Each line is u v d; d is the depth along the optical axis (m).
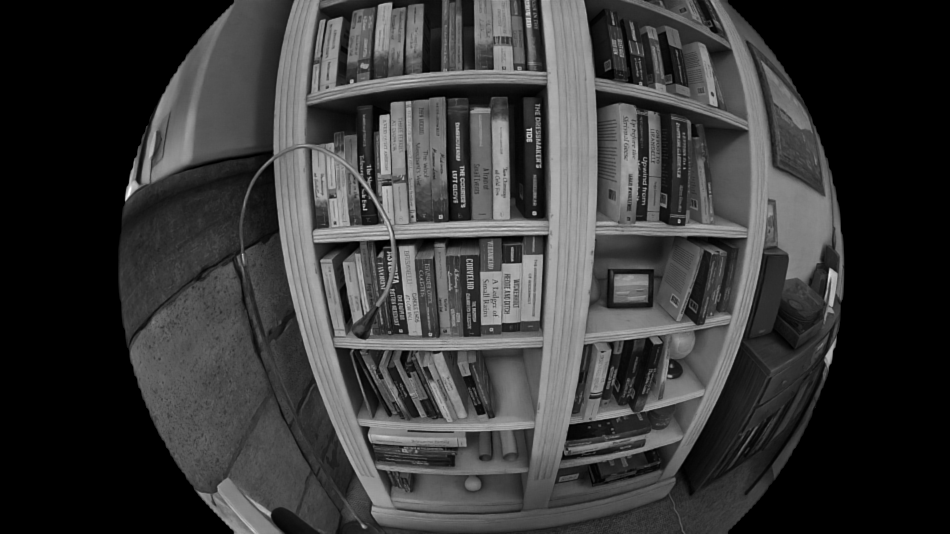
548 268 0.667
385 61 0.551
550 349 0.728
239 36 0.370
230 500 0.158
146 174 0.340
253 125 0.572
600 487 0.965
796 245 1.013
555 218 0.634
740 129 0.591
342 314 0.720
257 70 0.516
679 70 0.511
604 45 0.536
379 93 0.576
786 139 0.822
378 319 0.736
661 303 0.826
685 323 0.731
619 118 0.567
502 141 0.612
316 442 0.979
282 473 0.678
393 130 0.590
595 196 0.620
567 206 0.627
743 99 0.534
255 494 0.489
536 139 0.617
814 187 0.859
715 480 0.884
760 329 0.815
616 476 0.948
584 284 0.679
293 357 0.911
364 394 0.788
